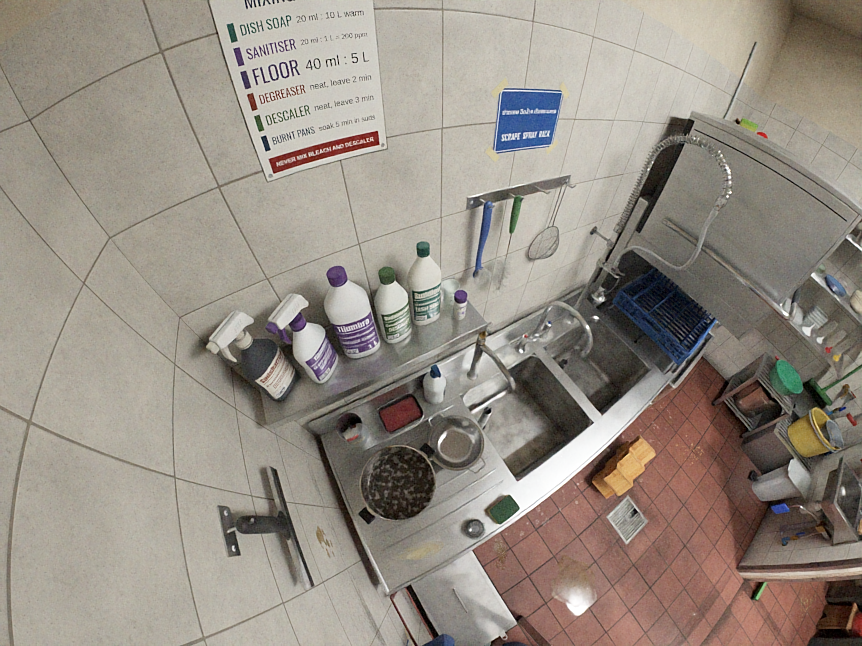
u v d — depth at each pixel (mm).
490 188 621
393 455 971
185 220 350
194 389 414
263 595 294
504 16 337
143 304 346
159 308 389
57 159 186
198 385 433
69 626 65
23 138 131
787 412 1190
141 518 191
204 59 225
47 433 130
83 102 170
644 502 1437
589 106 557
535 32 375
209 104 266
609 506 1456
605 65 479
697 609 933
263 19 224
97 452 177
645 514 1387
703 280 859
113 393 230
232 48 232
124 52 165
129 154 245
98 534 135
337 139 390
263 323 573
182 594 180
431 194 559
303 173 405
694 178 744
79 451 157
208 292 453
